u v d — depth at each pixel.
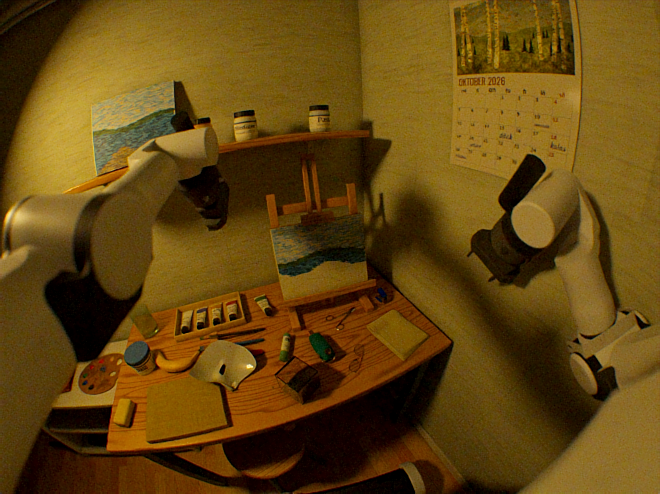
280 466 0.516
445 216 0.602
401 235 0.814
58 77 0.303
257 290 0.919
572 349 0.218
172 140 0.290
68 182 0.464
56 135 0.381
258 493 0.646
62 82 0.321
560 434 0.278
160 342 0.644
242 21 0.521
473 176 0.485
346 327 0.735
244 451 0.550
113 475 0.487
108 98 0.440
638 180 0.156
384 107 0.711
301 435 0.621
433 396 0.789
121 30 0.356
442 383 0.727
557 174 0.222
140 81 0.472
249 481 0.696
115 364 0.622
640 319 0.135
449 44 0.405
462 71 0.406
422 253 0.729
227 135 0.677
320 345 0.627
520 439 0.390
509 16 0.246
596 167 0.223
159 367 0.553
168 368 0.531
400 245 0.833
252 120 0.577
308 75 0.694
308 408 0.489
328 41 0.659
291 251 0.716
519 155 0.358
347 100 0.789
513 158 0.373
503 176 0.407
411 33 0.488
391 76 0.628
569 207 0.199
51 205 0.087
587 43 0.150
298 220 0.916
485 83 0.368
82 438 0.543
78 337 0.079
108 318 0.103
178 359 0.593
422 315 0.755
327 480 0.728
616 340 0.154
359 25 0.664
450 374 0.681
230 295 0.857
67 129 0.399
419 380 0.767
